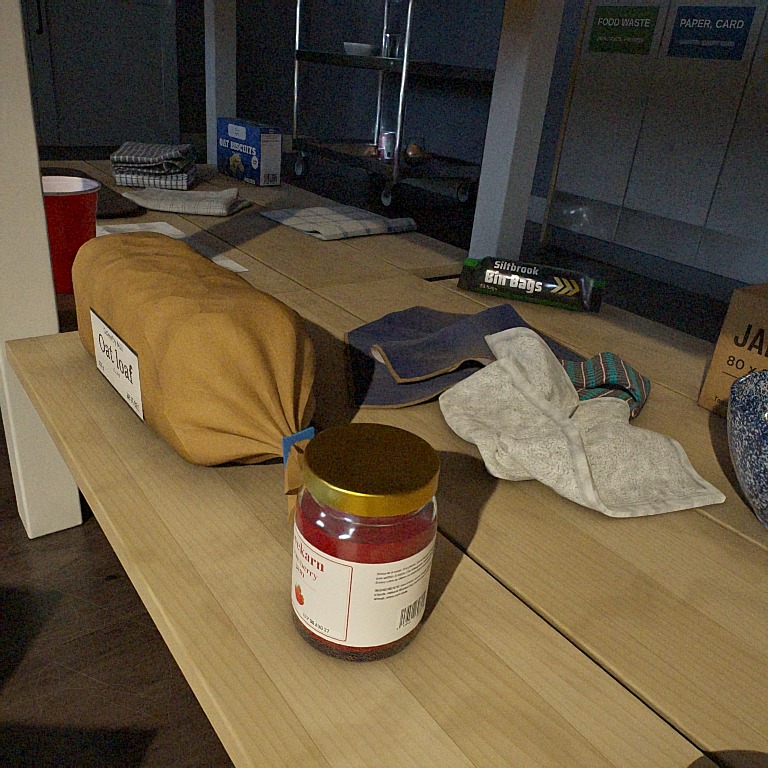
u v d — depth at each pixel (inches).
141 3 103.02
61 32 98.52
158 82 109.10
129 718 22.26
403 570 12.60
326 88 142.88
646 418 24.57
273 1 136.52
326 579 12.64
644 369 28.84
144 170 53.31
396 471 12.55
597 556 17.14
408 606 13.18
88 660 24.17
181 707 22.81
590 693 13.26
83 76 102.41
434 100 117.97
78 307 23.65
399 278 37.68
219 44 63.91
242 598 14.70
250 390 17.53
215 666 13.03
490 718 12.54
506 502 18.93
